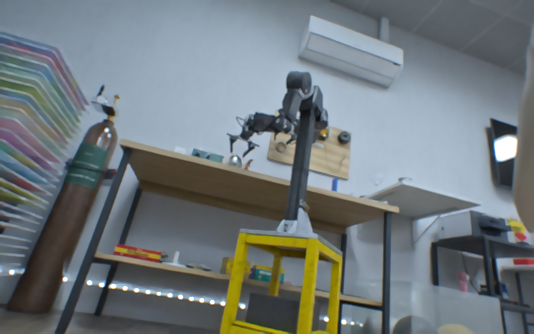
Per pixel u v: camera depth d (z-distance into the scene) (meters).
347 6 2.897
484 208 2.568
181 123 2.063
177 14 2.345
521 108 0.260
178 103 2.105
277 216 2.006
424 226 2.339
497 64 3.262
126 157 1.354
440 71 2.992
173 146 1.996
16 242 1.595
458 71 3.069
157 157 1.420
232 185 1.643
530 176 0.322
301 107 1.406
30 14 2.020
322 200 1.637
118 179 1.315
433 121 2.738
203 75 2.232
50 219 1.488
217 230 1.899
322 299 1.939
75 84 1.183
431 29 2.986
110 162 1.853
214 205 1.915
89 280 1.627
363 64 2.518
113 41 2.121
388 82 2.643
